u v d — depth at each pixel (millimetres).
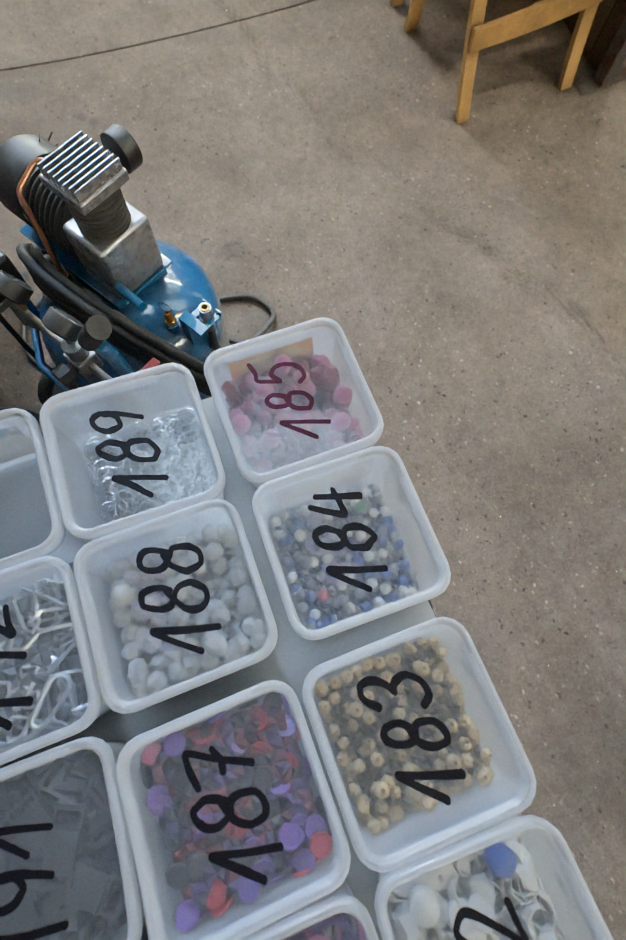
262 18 2203
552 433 1624
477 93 2076
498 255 1837
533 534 1523
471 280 1804
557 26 2172
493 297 1782
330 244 1853
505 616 1450
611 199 1911
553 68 2109
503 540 1517
